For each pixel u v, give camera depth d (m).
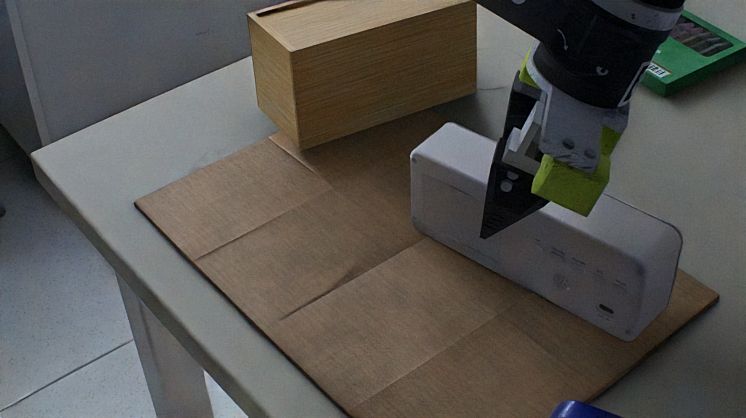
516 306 0.562
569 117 0.478
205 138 0.703
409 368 0.529
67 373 1.503
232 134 0.706
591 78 0.488
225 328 0.561
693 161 0.667
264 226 0.621
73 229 1.768
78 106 1.837
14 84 1.799
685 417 0.500
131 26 1.829
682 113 0.711
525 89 0.560
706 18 0.819
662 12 0.465
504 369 0.526
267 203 0.639
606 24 0.465
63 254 1.717
